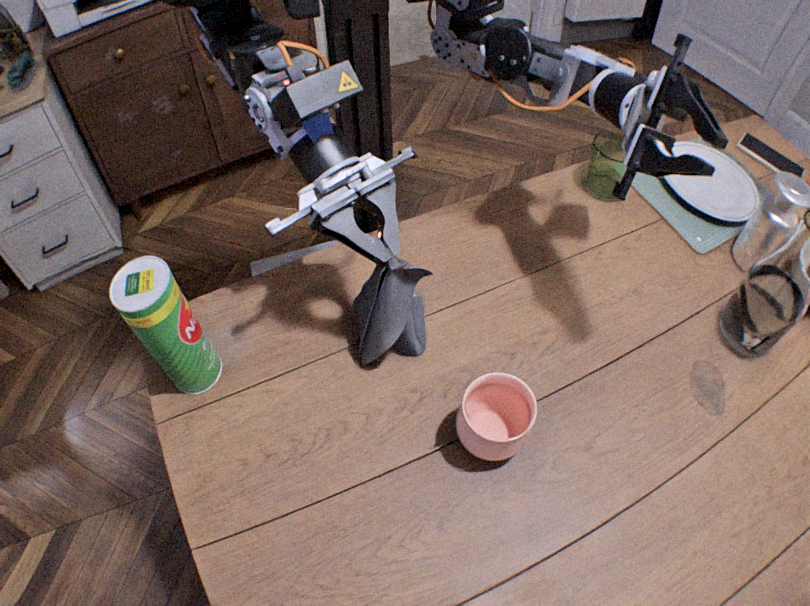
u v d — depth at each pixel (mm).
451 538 500
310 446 559
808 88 1917
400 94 2211
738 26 2071
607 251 705
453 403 584
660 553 475
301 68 472
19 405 1387
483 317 647
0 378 1441
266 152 2003
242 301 669
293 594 468
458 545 495
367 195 491
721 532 479
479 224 735
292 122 428
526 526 503
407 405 584
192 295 1613
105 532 1181
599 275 681
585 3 2205
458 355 618
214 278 1650
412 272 549
